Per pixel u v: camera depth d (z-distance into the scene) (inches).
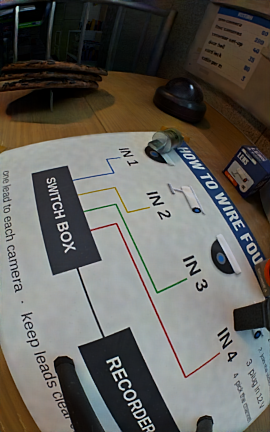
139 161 7.86
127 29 22.02
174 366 4.36
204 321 5.14
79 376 3.83
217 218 7.25
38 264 5.01
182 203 7.18
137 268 5.56
